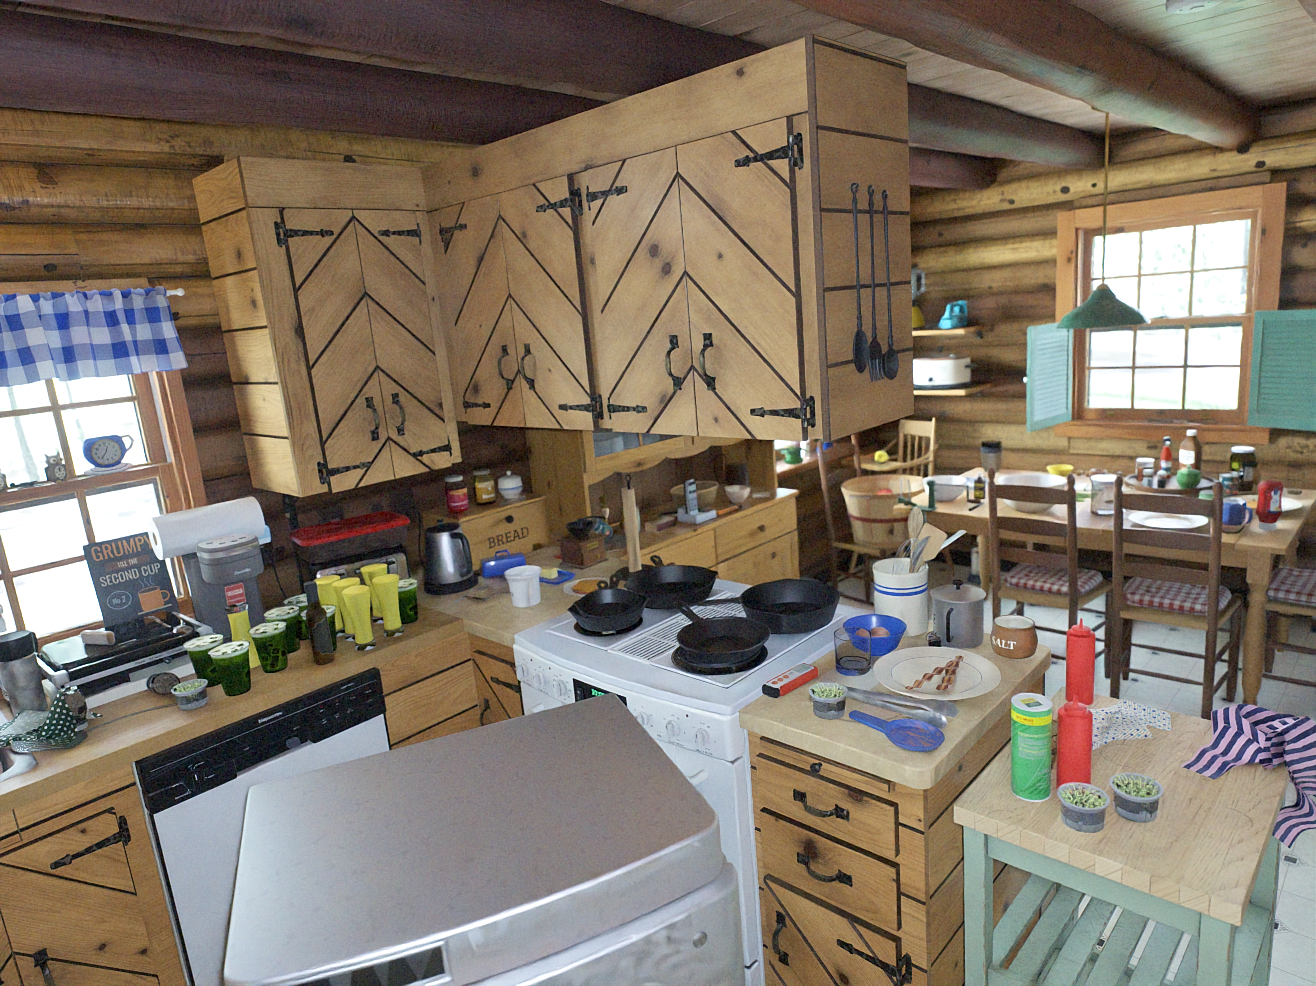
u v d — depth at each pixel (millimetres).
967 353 4990
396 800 1452
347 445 2455
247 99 1836
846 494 4367
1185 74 2807
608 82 1856
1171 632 4080
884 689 1825
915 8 1557
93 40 1611
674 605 2183
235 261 2353
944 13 1620
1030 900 1734
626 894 1230
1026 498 3362
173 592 2503
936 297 5064
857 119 1733
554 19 1651
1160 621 3191
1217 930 1246
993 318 4853
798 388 1778
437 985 1134
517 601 2545
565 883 1201
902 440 5232
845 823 1662
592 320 2199
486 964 1154
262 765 2103
